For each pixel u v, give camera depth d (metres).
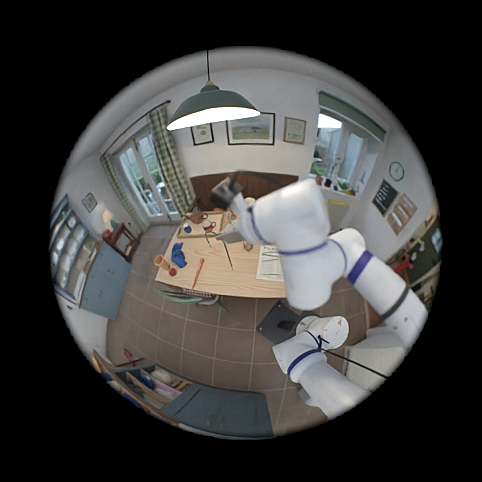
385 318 0.070
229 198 0.215
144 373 0.345
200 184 1.423
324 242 0.161
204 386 0.554
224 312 1.275
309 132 0.758
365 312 0.966
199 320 1.200
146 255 1.806
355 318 0.972
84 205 0.541
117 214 1.448
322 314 1.144
